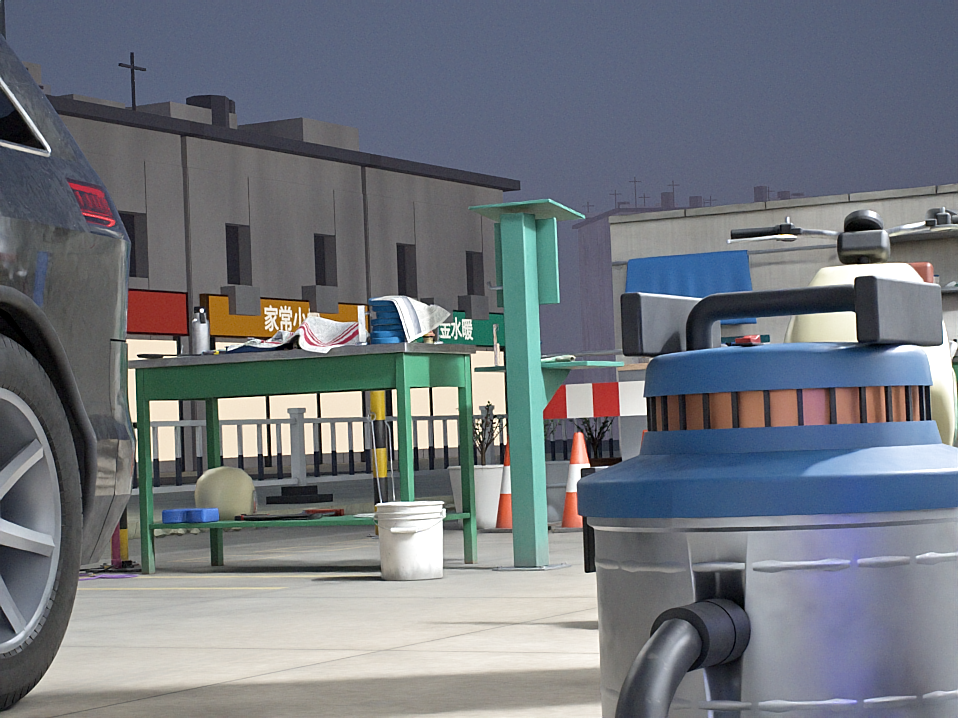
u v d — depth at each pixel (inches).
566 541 396.49
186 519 341.37
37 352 177.39
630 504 70.34
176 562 377.30
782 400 70.47
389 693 168.07
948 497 68.68
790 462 68.77
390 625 230.18
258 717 156.48
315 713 157.45
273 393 333.63
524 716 151.07
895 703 68.04
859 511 67.52
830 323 211.80
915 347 72.72
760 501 67.74
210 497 347.24
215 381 338.87
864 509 67.56
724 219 564.08
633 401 455.44
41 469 174.90
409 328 324.88
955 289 524.96
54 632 173.44
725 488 68.12
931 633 68.76
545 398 321.28
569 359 318.81
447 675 179.22
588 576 296.68
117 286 188.99
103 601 285.62
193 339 357.50
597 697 160.30
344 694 168.61
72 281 179.57
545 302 320.39
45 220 174.85
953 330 534.69
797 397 70.10
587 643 201.87
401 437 322.32
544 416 464.24
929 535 68.93
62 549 175.90
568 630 216.03
